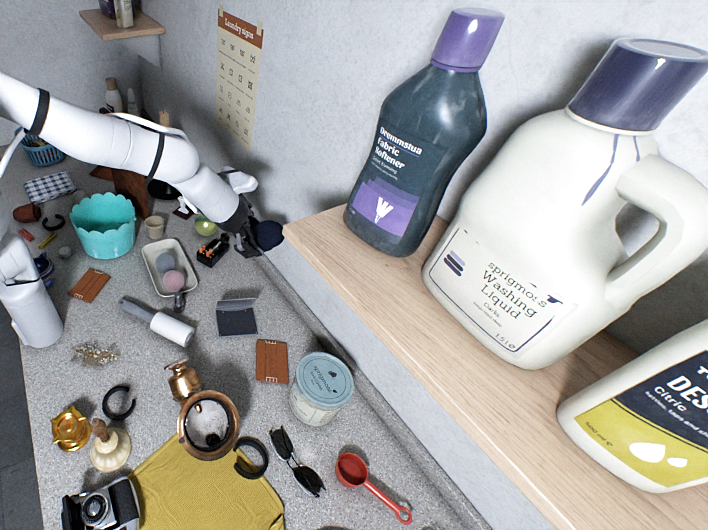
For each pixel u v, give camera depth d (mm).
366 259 475
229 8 872
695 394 240
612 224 304
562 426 325
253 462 730
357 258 476
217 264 1111
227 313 975
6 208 563
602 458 302
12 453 1547
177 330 890
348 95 626
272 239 800
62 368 873
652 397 261
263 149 924
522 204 316
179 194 1358
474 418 333
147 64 1552
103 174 1438
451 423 638
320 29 638
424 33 481
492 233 341
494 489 598
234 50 905
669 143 320
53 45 1466
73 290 1028
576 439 315
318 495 676
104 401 804
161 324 904
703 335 236
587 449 309
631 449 282
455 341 389
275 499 681
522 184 314
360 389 825
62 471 719
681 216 247
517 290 336
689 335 245
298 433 769
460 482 661
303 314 956
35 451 745
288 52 730
